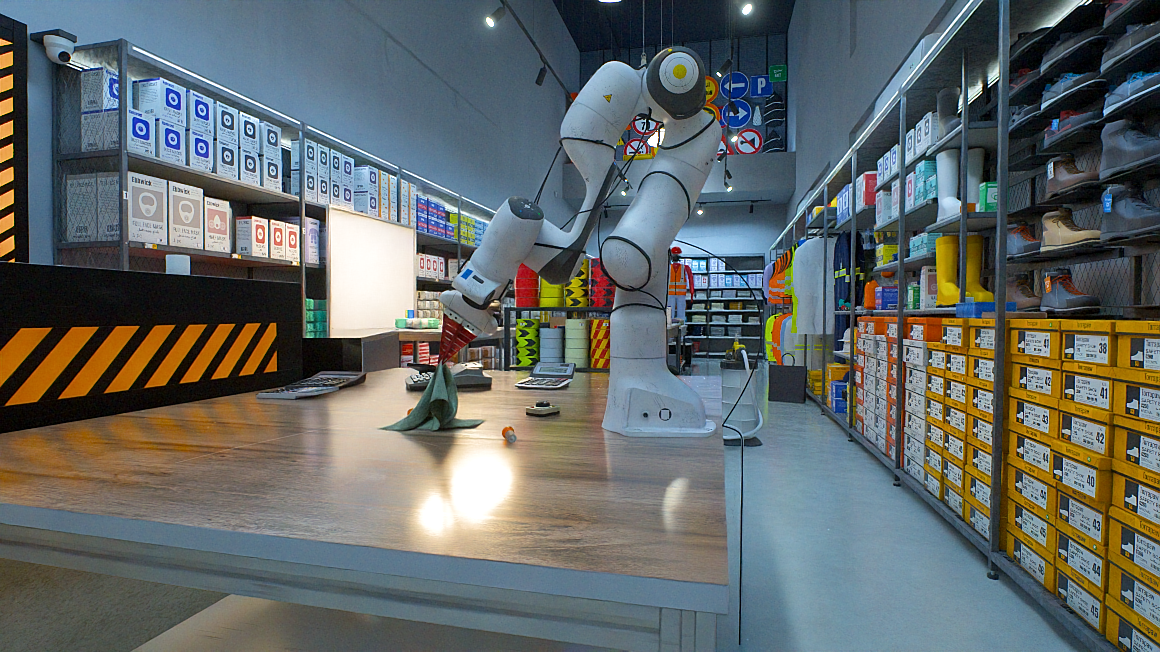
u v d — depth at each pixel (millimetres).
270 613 1369
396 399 1477
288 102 4284
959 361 2446
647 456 897
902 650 1620
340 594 566
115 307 1325
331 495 697
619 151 13094
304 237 3814
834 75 7289
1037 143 2621
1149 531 1340
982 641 1660
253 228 3414
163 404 1446
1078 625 1559
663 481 763
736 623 1769
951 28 2444
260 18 4002
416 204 5291
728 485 3207
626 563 511
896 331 3248
